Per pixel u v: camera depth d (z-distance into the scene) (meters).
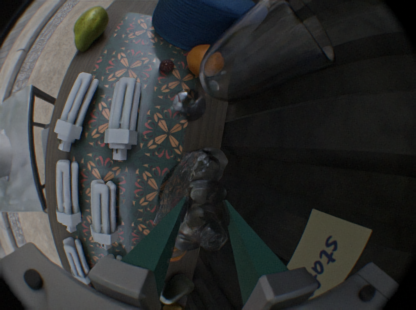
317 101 0.111
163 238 0.054
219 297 0.176
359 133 0.066
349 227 0.059
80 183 0.175
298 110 0.128
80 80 0.136
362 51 0.053
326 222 0.080
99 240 0.151
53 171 0.153
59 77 0.718
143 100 0.209
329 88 0.105
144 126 0.213
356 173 0.076
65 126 0.130
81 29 0.111
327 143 0.095
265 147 0.168
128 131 0.167
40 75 0.600
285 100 0.166
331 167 0.101
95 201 0.154
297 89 0.147
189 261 0.256
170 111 0.227
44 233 0.667
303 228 0.099
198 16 0.149
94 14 0.107
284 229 0.117
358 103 0.066
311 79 0.126
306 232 0.094
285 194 0.145
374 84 0.054
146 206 0.219
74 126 0.140
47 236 0.681
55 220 0.150
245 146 0.204
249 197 0.177
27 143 0.215
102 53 0.170
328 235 0.074
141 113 0.209
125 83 0.163
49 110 0.717
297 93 0.147
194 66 0.203
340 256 0.056
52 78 0.682
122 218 0.203
